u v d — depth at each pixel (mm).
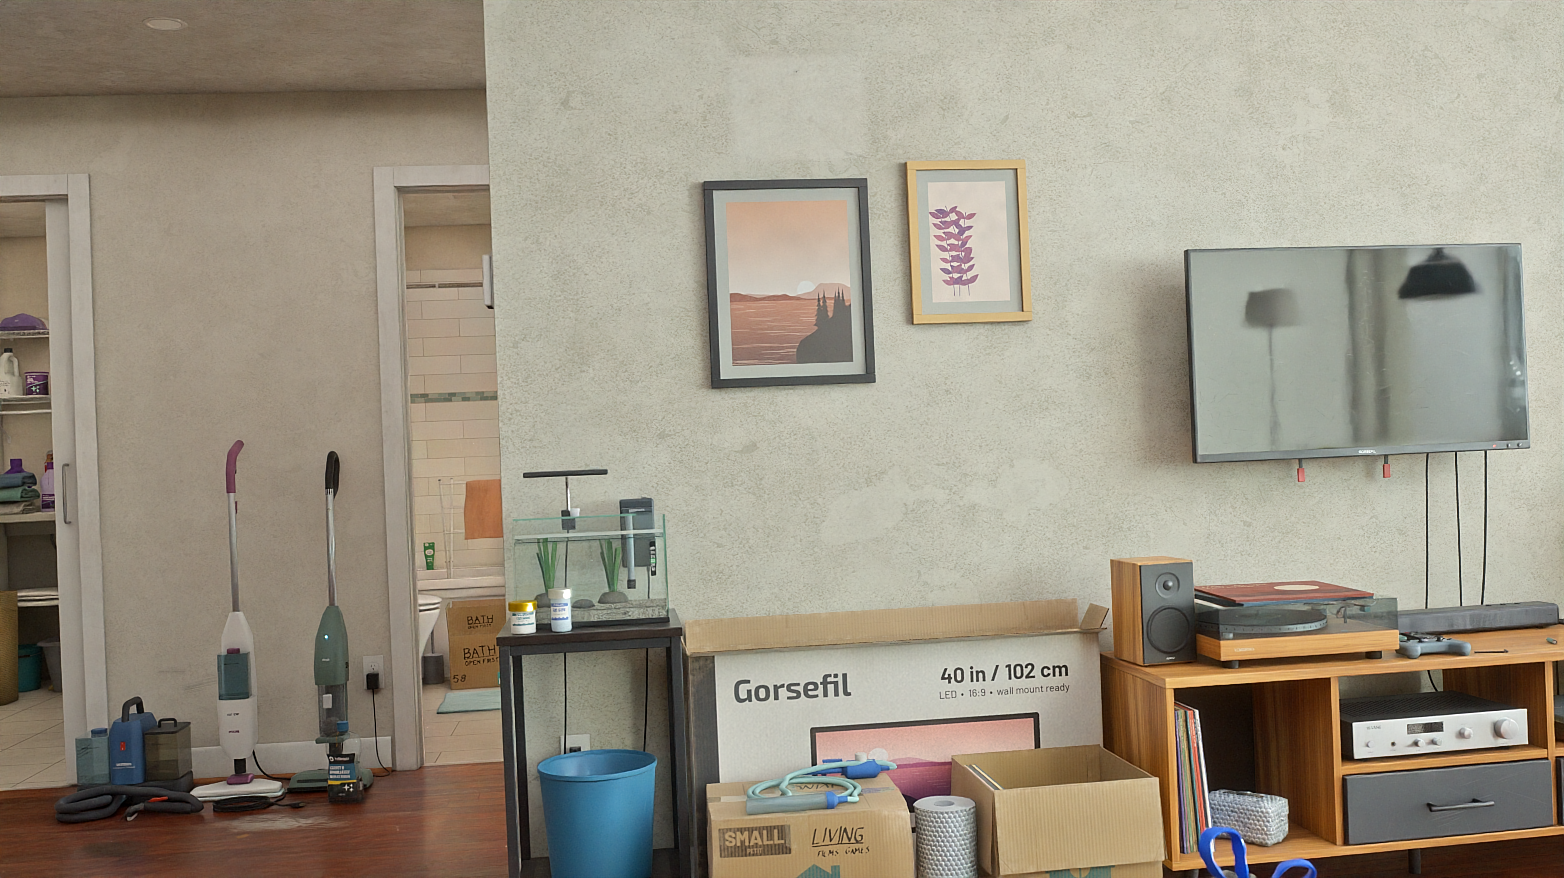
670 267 3279
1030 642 3187
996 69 3383
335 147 4767
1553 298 3553
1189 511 3424
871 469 3329
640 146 3275
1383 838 2960
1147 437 3414
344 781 4297
